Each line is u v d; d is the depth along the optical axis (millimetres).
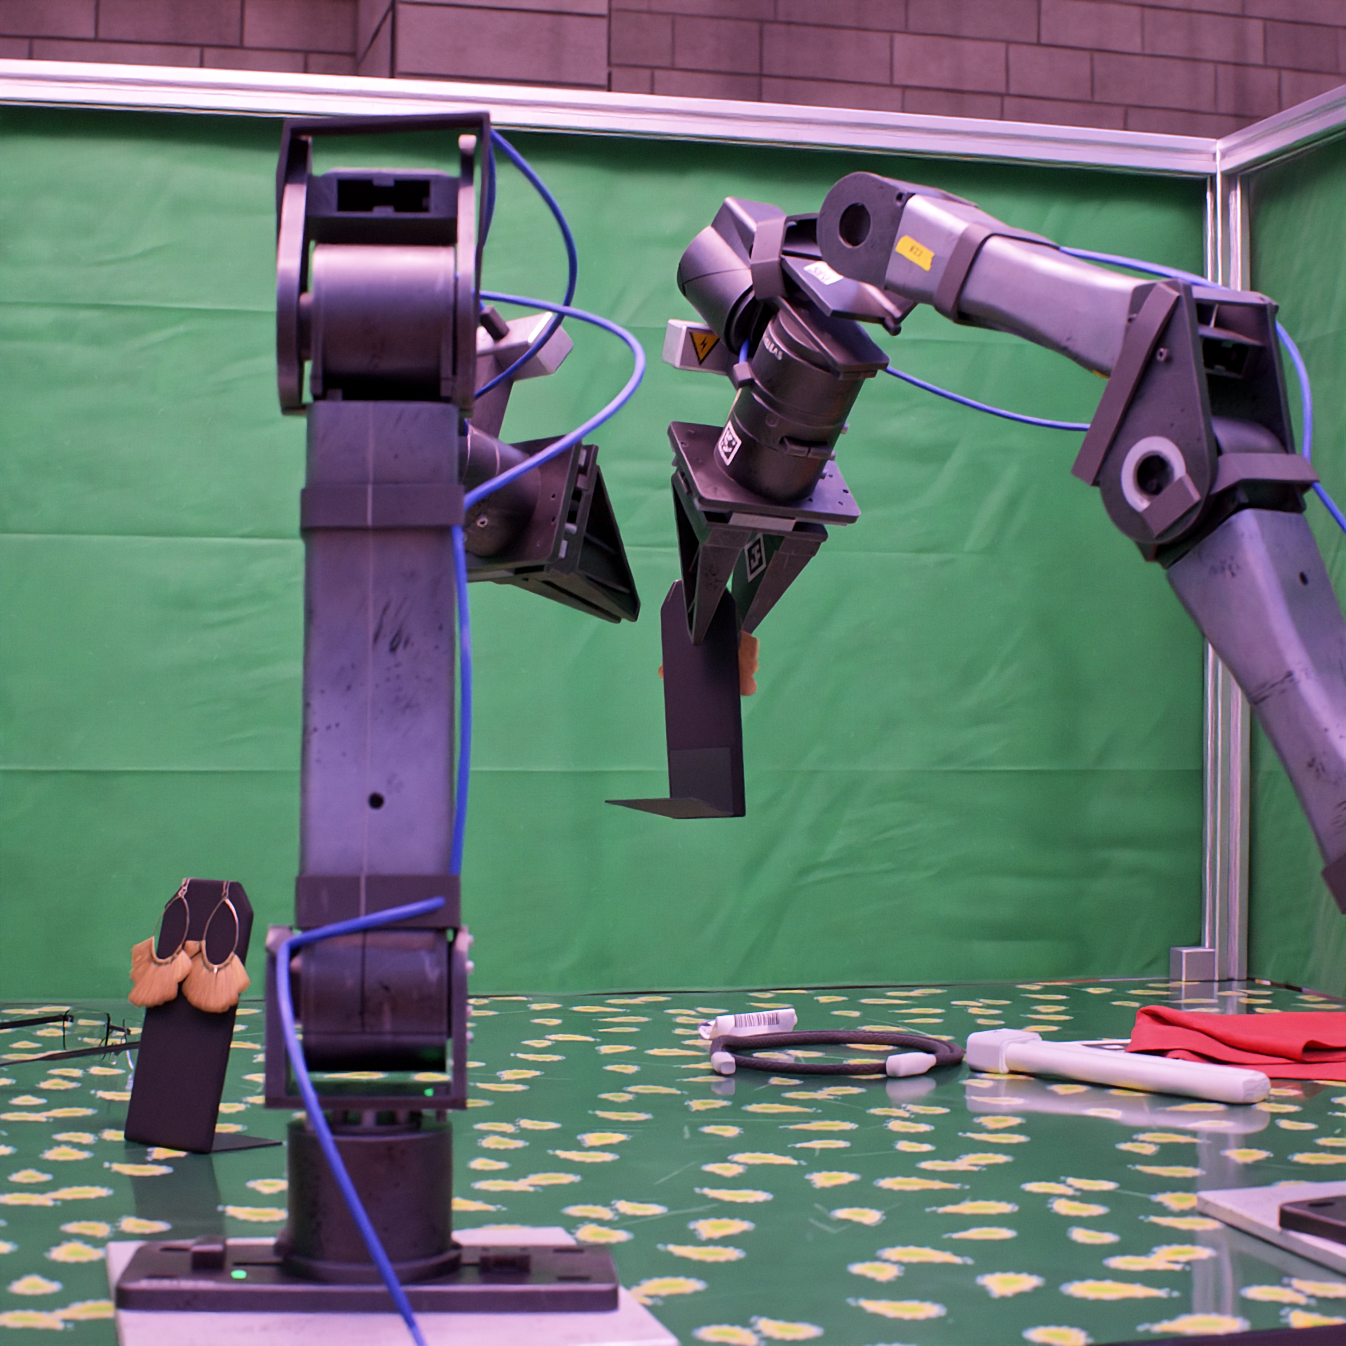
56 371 1874
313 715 968
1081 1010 1889
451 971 957
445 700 975
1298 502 1191
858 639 2046
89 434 1878
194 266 1904
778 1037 1693
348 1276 918
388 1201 924
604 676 1987
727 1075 1565
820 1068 1562
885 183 1320
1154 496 1183
